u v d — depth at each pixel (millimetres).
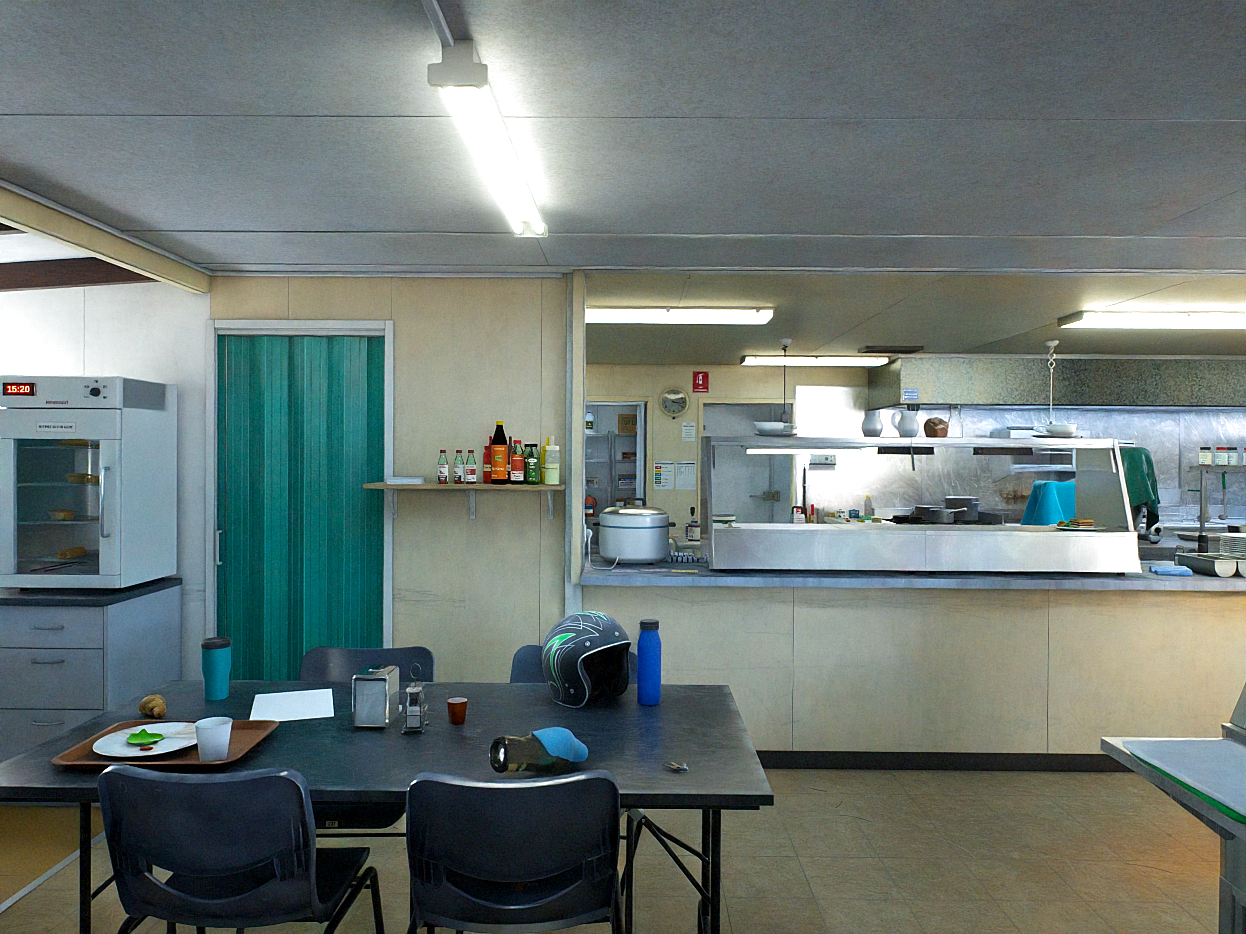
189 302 4090
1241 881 1826
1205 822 1840
